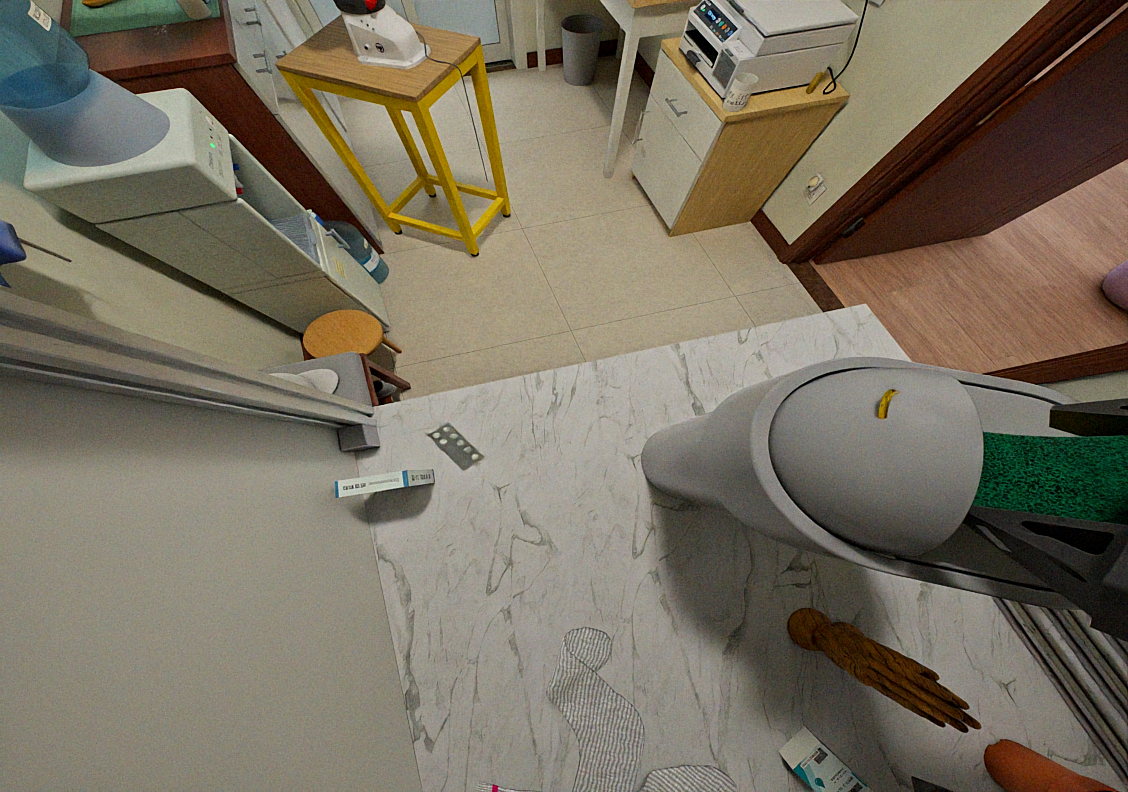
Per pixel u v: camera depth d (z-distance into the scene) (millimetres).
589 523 457
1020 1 790
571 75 2042
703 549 446
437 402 513
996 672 402
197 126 739
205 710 216
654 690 398
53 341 180
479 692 398
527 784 371
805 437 177
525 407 509
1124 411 146
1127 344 858
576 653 405
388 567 441
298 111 1205
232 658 241
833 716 389
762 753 379
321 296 1186
